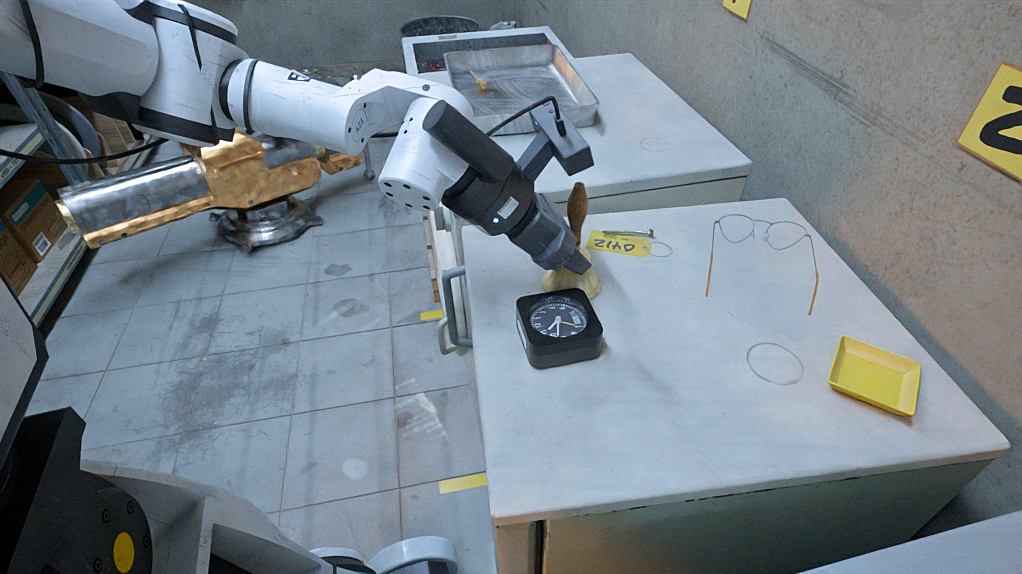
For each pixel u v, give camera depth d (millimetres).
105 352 1824
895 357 635
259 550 562
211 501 521
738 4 1083
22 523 336
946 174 712
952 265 722
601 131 1099
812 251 812
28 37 422
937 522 804
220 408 1650
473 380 1355
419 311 1948
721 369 649
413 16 3442
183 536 513
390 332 1873
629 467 557
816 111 923
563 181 959
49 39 435
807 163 963
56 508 366
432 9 3437
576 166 569
